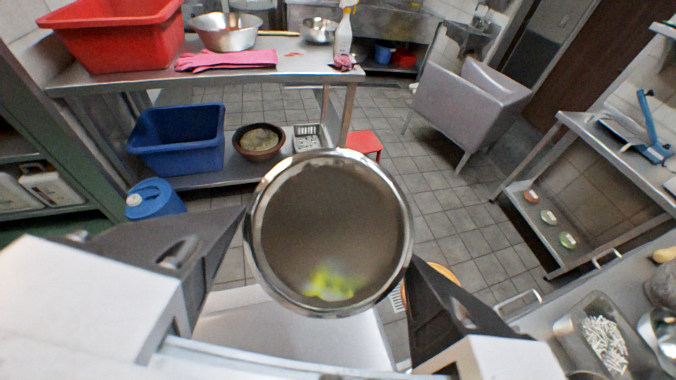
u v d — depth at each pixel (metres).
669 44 0.888
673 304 0.443
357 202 0.118
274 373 0.060
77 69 0.782
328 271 0.112
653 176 0.952
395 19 2.381
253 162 1.478
